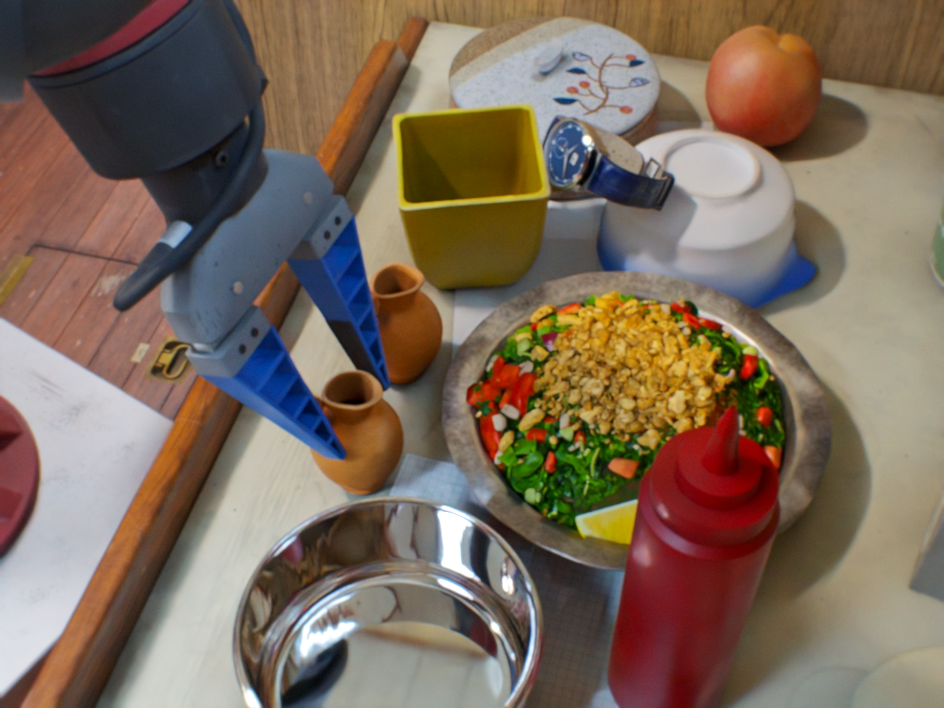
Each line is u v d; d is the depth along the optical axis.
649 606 0.506
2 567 0.820
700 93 0.910
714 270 0.730
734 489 0.455
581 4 0.932
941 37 0.877
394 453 0.640
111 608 0.589
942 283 0.768
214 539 0.652
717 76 0.830
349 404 0.665
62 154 2.210
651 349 0.652
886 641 0.612
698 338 0.677
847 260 0.792
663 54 0.946
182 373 1.885
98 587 0.593
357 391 0.635
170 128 0.476
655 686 0.546
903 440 0.695
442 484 0.674
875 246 0.801
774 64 0.811
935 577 0.615
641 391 0.634
